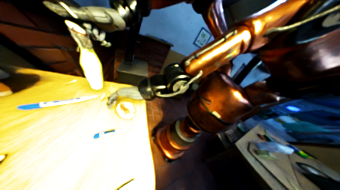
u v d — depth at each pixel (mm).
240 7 1225
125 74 925
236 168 1250
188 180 840
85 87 335
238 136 1346
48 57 428
